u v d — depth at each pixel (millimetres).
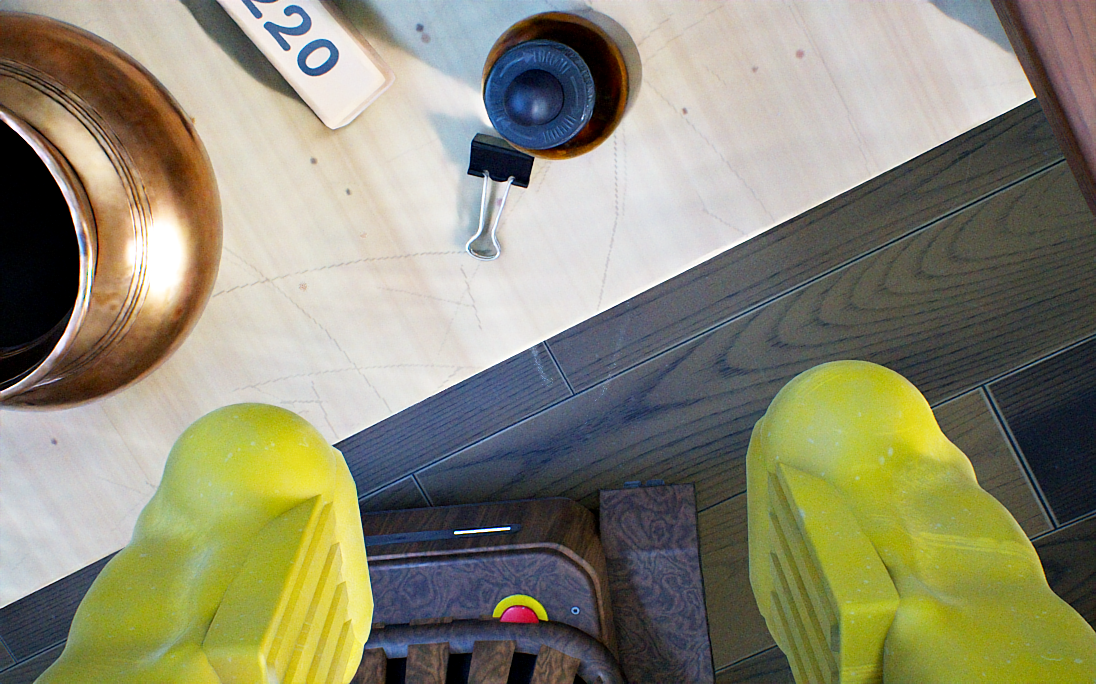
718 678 1447
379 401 474
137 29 452
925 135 433
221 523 145
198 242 411
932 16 424
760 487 154
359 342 470
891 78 429
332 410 477
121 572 142
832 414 147
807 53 430
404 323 466
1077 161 252
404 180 454
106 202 393
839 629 126
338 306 467
